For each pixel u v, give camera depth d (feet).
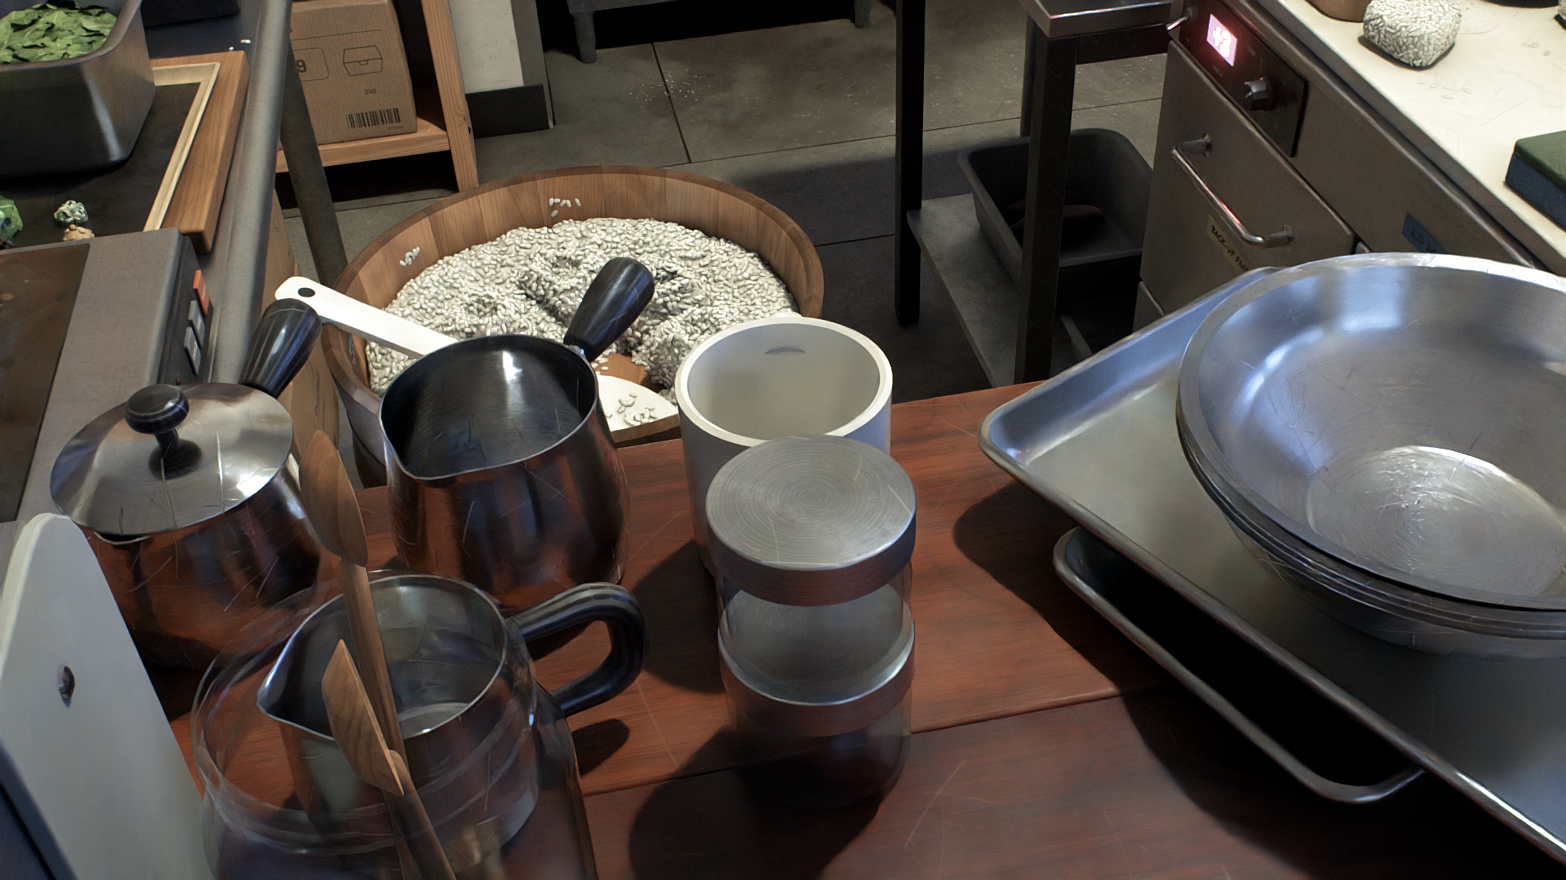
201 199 3.772
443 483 1.837
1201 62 5.014
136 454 1.898
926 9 11.659
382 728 1.369
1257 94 4.549
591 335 2.117
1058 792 1.788
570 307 3.719
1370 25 4.193
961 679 1.926
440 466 2.143
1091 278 7.110
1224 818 1.751
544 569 1.930
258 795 1.833
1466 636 1.627
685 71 11.025
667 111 10.566
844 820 1.770
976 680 1.924
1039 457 2.132
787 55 11.156
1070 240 7.749
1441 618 1.606
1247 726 1.762
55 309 3.063
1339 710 1.859
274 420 1.966
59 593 1.343
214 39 4.656
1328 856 1.707
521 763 1.714
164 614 1.904
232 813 1.815
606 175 3.936
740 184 9.764
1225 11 4.791
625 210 3.984
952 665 1.945
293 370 2.170
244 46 4.610
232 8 4.764
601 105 10.675
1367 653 1.832
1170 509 2.039
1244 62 4.719
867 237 9.220
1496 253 3.599
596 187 3.954
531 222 3.975
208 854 1.674
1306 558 1.644
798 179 9.782
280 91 4.480
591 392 2.020
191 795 1.645
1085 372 2.179
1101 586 2.035
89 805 1.334
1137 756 1.823
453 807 1.655
